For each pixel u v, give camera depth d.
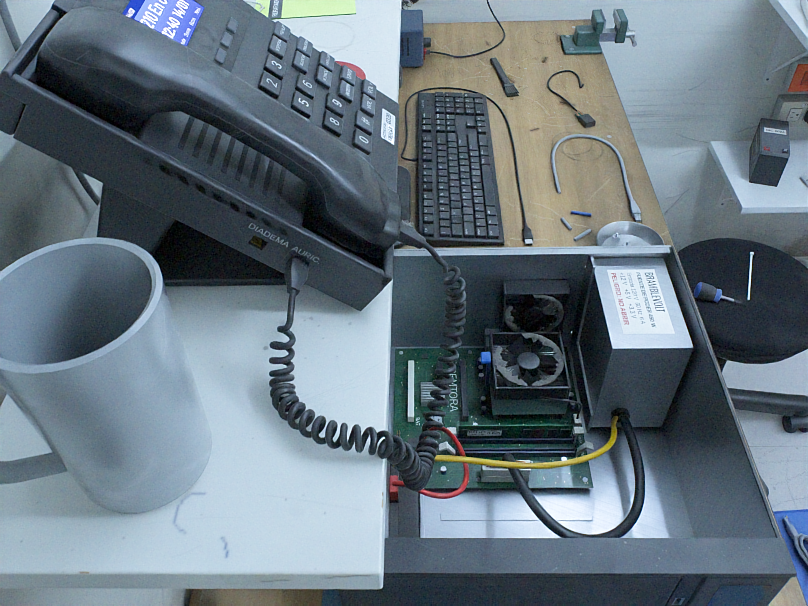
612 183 1.245
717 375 0.729
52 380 0.265
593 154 1.305
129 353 0.275
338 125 0.461
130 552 0.334
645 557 0.595
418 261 0.884
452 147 1.299
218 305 0.443
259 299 0.445
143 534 0.340
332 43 0.673
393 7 0.721
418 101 1.413
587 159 1.295
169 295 0.450
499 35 1.631
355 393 0.393
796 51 1.744
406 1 1.588
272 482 0.357
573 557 0.597
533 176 1.266
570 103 1.413
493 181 1.243
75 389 0.271
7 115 0.339
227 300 0.445
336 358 0.411
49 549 0.337
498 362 0.874
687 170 1.996
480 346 0.995
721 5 1.667
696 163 1.979
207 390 0.398
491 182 1.230
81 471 0.317
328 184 0.384
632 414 0.866
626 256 0.873
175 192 0.370
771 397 1.823
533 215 1.193
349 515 0.344
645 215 1.183
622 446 0.879
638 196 1.218
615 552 0.599
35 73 0.348
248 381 0.401
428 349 0.980
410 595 0.624
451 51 1.587
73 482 0.361
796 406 1.819
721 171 1.854
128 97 0.344
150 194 0.371
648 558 0.594
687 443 0.815
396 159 0.488
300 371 0.405
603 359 0.818
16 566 0.331
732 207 2.085
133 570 0.328
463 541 0.610
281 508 0.347
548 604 0.633
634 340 0.785
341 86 0.493
